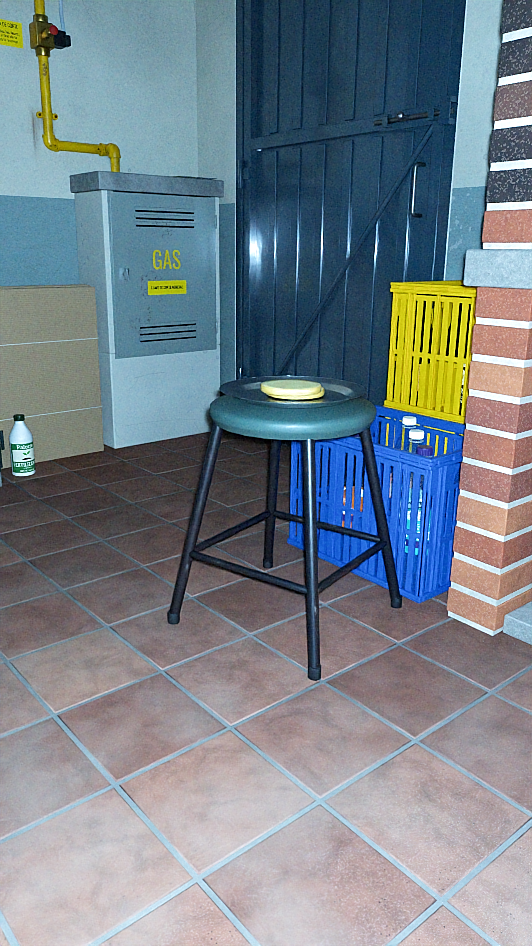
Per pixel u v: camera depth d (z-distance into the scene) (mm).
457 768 1071
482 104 1930
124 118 2687
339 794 1015
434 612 1527
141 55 2673
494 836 944
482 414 1359
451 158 2030
